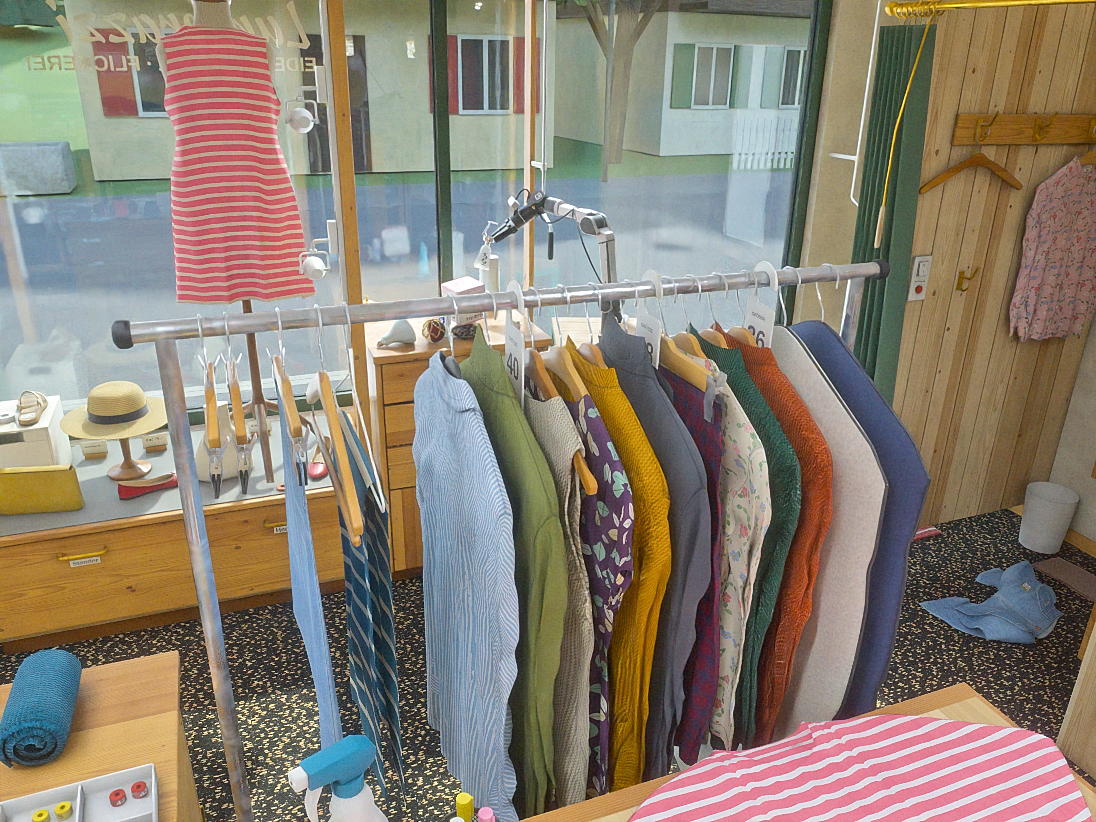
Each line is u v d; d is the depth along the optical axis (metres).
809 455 1.199
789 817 1.066
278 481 2.900
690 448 1.132
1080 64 2.780
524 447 1.082
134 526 2.669
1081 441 3.379
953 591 3.147
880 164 2.644
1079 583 3.193
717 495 1.184
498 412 1.146
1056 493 3.452
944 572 3.265
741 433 1.185
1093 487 3.354
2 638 2.642
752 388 1.234
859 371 1.315
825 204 3.970
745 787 1.109
